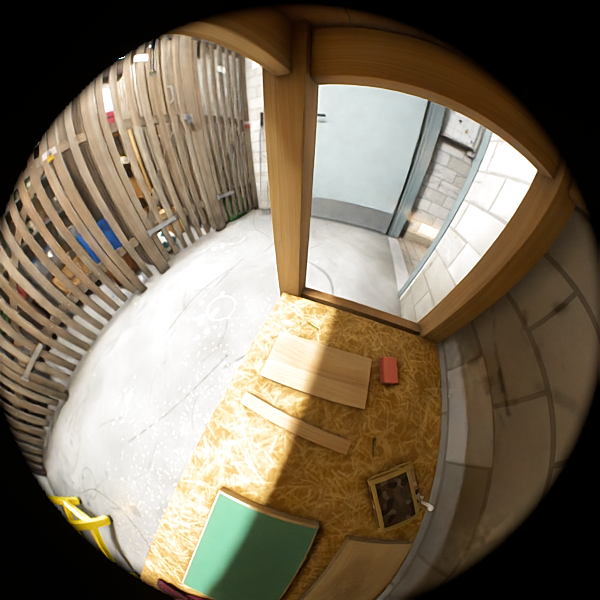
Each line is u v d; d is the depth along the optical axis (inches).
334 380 11.45
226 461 7.85
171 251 45.98
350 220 55.83
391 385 11.56
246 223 57.30
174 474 11.23
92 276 17.75
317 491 6.78
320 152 38.15
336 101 21.96
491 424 4.73
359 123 26.00
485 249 9.11
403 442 8.46
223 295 31.48
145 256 33.79
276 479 7.34
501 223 6.50
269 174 8.00
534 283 3.72
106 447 9.79
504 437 3.20
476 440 5.24
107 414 13.41
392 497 5.42
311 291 18.36
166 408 16.96
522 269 4.16
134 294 32.19
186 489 5.83
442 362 13.31
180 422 16.11
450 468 5.82
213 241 47.99
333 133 31.33
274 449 8.74
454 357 11.67
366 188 43.13
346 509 5.71
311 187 9.61
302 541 3.87
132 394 17.00
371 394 11.21
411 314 24.42
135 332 24.71
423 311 20.66
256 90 23.45
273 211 10.33
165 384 19.25
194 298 30.96
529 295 4.20
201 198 43.88
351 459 8.17
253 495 6.44
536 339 3.29
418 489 5.70
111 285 22.73
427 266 21.84
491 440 4.04
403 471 6.46
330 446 8.42
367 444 8.77
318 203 54.99
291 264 14.21
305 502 6.25
